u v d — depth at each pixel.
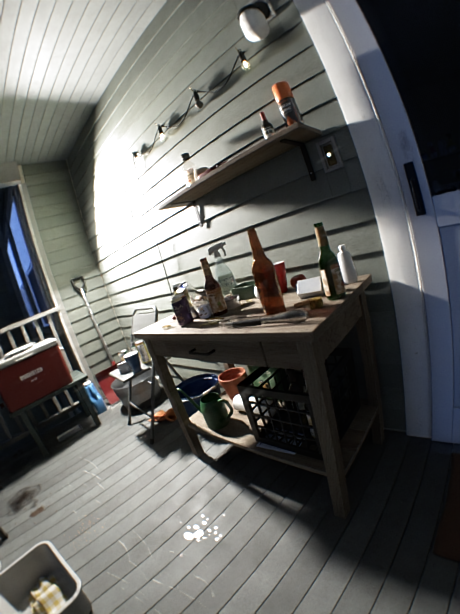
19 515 1.163
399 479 0.865
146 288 2.135
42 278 2.439
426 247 0.777
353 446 0.880
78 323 2.496
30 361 1.774
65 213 2.456
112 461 1.553
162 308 2.062
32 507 1.222
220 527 0.932
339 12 0.634
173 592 0.690
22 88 1.275
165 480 1.288
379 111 0.713
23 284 3.600
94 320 2.521
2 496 1.346
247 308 1.050
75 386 2.108
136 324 1.976
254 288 1.172
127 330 2.694
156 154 1.527
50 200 2.347
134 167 1.722
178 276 1.798
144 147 1.576
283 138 0.851
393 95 0.664
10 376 1.663
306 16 0.723
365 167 0.842
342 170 0.909
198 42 1.049
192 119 1.260
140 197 1.791
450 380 0.841
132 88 1.466
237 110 1.083
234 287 1.287
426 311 0.841
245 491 1.088
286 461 0.935
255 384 1.397
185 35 1.073
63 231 2.435
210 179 1.128
